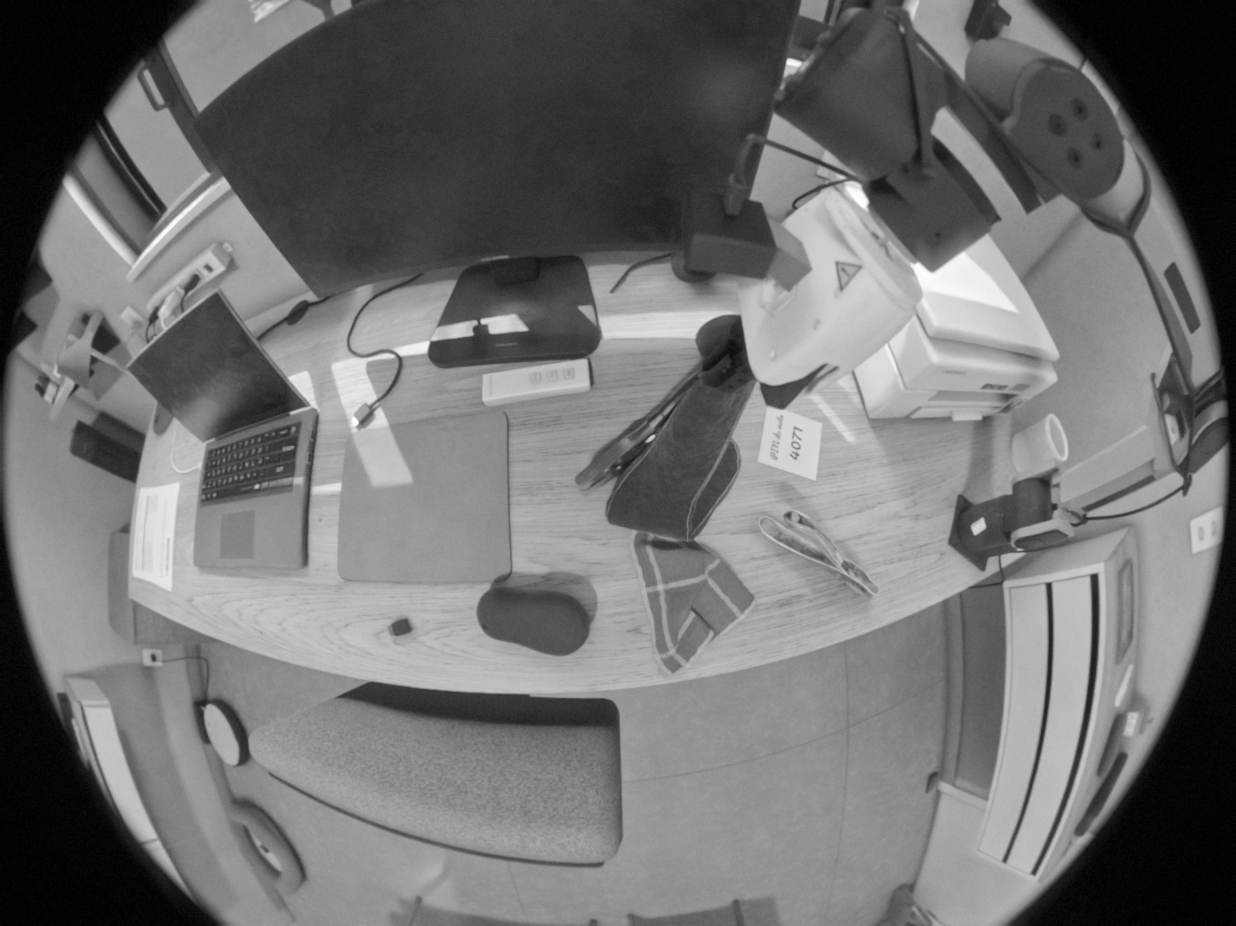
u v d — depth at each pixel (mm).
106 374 374
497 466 401
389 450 408
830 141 102
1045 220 343
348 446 410
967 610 872
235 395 346
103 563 422
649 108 217
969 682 774
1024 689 378
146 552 337
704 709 935
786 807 784
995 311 291
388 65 142
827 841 699
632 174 283
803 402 430
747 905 605
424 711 365
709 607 353
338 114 166
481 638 344
